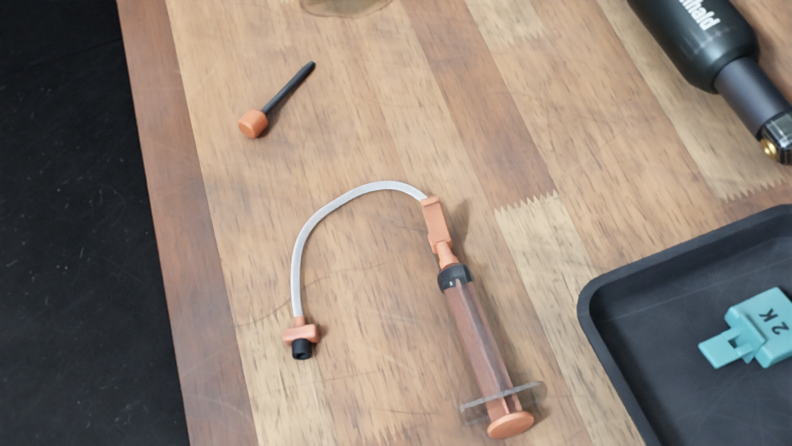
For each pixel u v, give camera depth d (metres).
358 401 0.488
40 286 1.580
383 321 0.511
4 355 1.515
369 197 0.558
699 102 0.562
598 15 0.613
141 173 1.685
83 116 1.784
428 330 0.505
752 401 0.456
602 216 0.528
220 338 0.520
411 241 0.537
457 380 0.486
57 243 1.625
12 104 1.829
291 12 0.656
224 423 0.492
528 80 0.591
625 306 0.491
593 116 0.568
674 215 0.522
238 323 0.524
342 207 0.557
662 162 0.543
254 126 0.584
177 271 0.549
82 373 1.476
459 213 0.543
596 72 0.587
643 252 0.512
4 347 1.523
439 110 0.588
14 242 1.640
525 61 0.600
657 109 0.564
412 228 0.542
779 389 0.457
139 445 1.394
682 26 0.544
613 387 0.472
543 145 0.561
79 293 1.561
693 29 0.539
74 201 1.671
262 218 0.561
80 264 1.593
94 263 1.590
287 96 0.613
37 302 1.563
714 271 0.495
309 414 0.488
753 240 0.493
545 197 0.541
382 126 0.587
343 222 0.551
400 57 0.617
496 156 0.562
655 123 0.558
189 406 0.500
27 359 1.504
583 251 0.518
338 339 0.509
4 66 1.892
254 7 0.664
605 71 0.586
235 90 0.622
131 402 1.436
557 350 0.488
